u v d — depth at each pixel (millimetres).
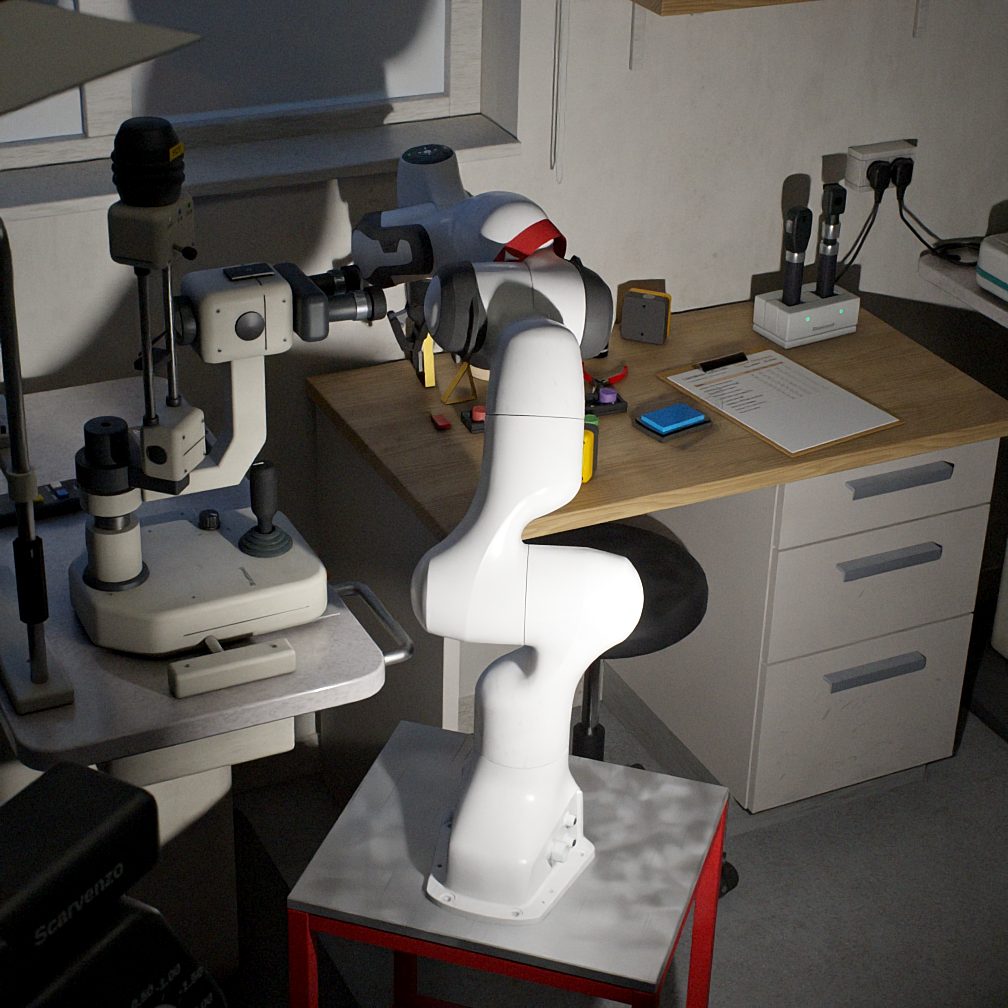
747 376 3199
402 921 2289
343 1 3104
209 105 3080
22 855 919
